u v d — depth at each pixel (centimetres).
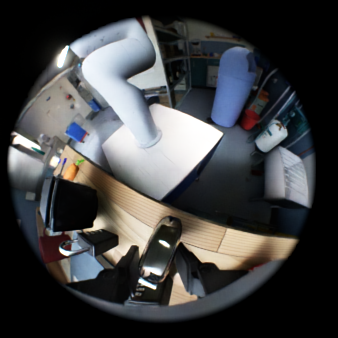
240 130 95.4
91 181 18.4
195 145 26.9
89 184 18.1
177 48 72.7
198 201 79.9
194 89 168.4
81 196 9.5
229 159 86.3
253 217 55.2
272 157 40.6
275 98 41.8
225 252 7.3
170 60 54.8
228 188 75.8
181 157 26.5
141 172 27.9
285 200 22.3
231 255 6.8
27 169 19.1
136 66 10.4
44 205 5.5
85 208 9.8
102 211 14.4
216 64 88.3
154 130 27.9
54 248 6.8
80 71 91.0
